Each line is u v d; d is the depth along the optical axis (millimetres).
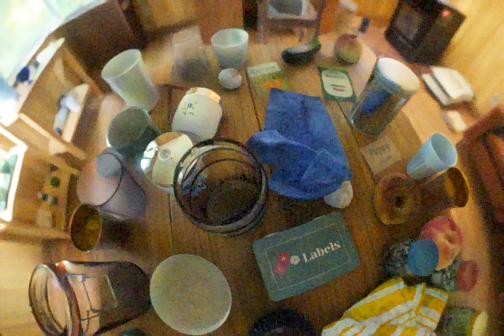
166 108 398
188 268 258
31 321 421
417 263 190
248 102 400
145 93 354
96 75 1585
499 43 811
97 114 1340
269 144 314
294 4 1201
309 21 1102
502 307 569
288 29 1791
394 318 188
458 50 1354
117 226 259
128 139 321
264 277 223
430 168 269
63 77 1202
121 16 1224
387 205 285
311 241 242
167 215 303
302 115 383
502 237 845
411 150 356
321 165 273
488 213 953
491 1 662
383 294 221
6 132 483
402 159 347
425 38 1285
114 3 1083
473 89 1245
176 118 293
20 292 455
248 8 1845
